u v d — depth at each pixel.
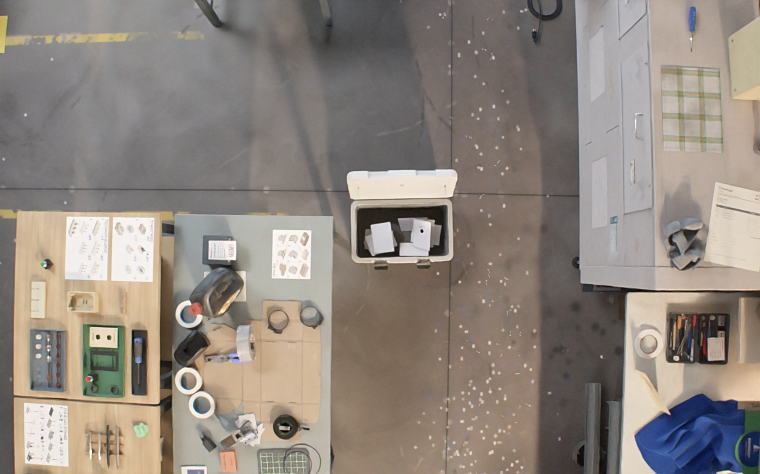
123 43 3.469
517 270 3.414
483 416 3.378
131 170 3.436
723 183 2.107
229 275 2.474
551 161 3.441
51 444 2.478
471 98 3.456
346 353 3.393
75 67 3.462
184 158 3.439
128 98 3.454
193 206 3.427
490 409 3.380
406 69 3.462
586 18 2.892
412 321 3.401
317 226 2.642
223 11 3.477
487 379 3.387
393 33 3.472
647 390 2.642
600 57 2.714
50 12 3.478
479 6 3.480
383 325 3.400
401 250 3.305
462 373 3.389
